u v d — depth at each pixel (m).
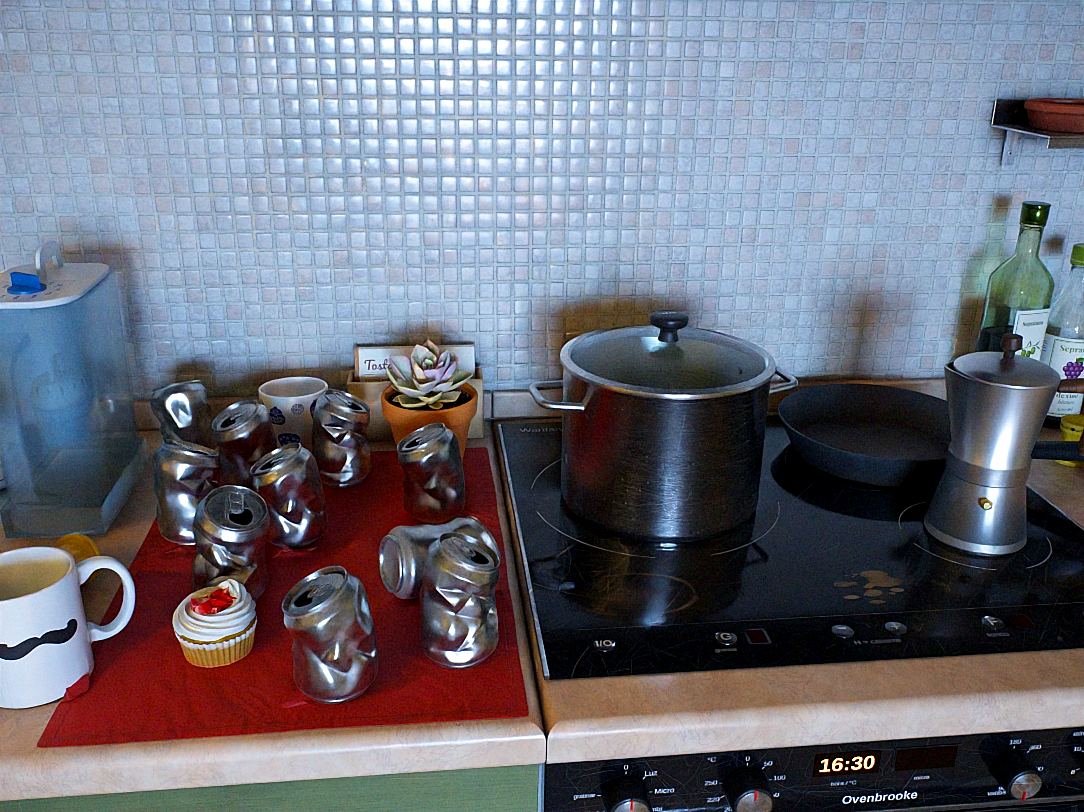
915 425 1.263
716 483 0.972
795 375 1.334
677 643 0.833
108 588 0.909
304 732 0.732
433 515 1.014
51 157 1.128
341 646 0.736
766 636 0.843
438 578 0.777
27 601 0.724
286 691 0.775
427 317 1.247
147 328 1.211
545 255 1.233
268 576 0.901
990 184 1.264
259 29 1.102
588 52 1.151
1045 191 1.277
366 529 1.017
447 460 0.995
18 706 0.750
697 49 1.163
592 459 0.989
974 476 0.967
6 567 0.783
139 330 1.211
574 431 1.006
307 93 1.132
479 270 1.231
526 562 0.951
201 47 1.102
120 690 0.773
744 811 0.787
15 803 0.736
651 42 1.154
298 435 1.151
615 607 0.882
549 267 1.241
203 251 1.185
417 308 1.240
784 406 1.234
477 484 1.117
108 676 0.789
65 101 1.107
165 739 0.722
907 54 1.192
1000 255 1.303
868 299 1.304
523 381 1.293
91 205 1.151
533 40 1.139
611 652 0.820
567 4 1.128
